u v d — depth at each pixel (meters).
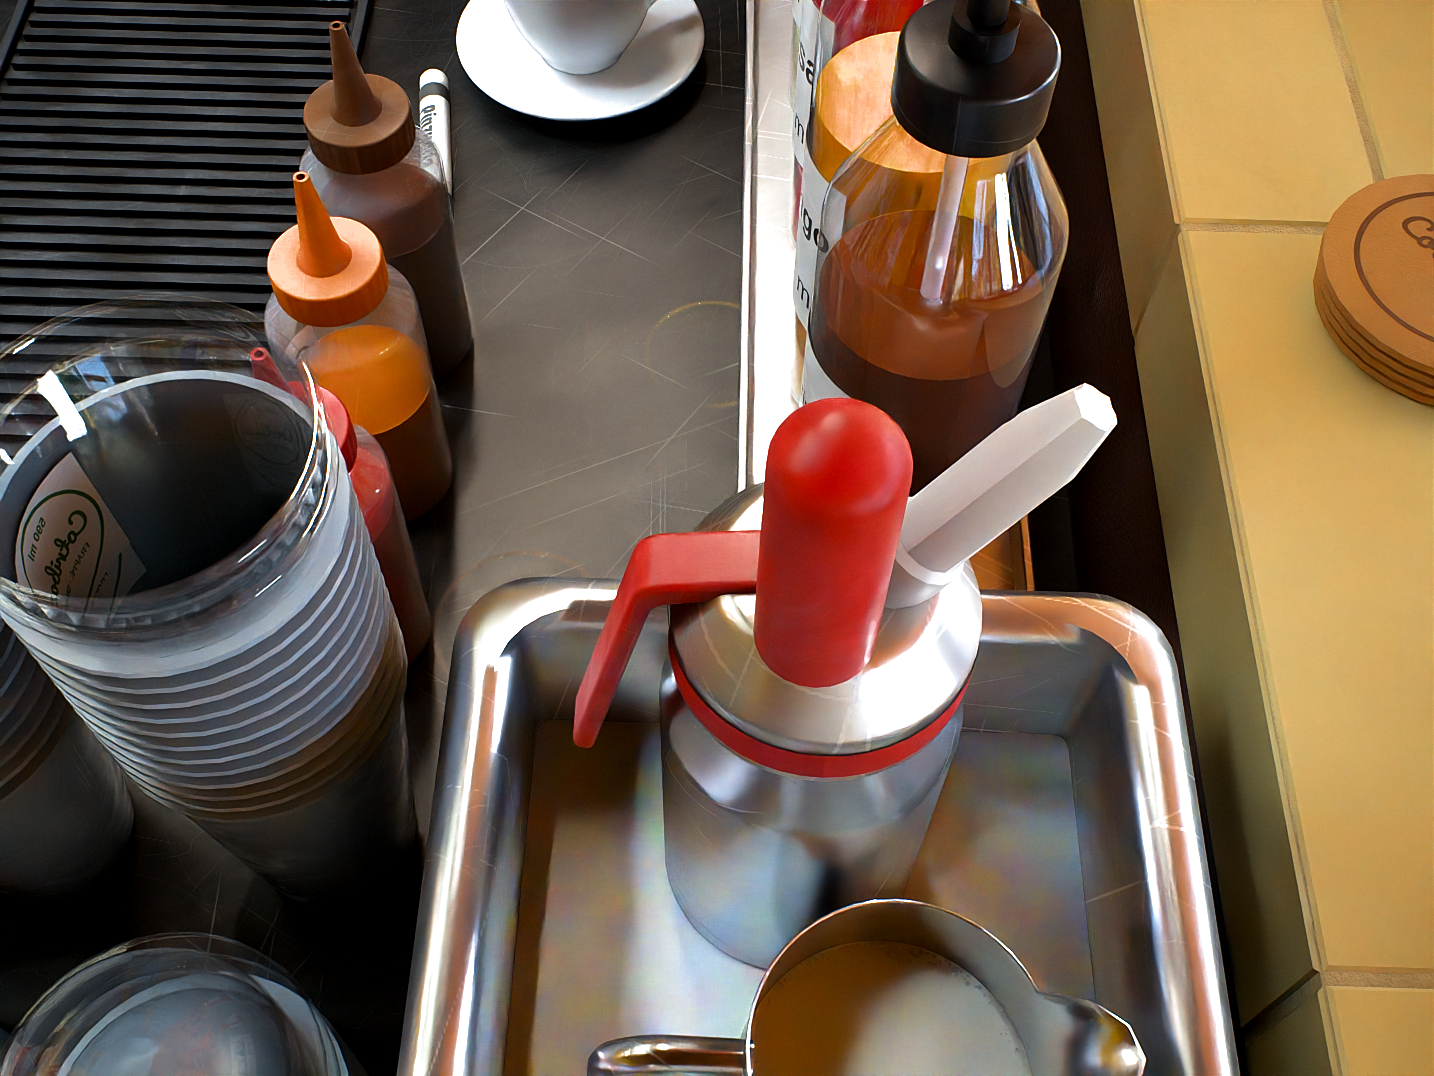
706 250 0.787
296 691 0.422
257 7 0.869
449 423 0.726
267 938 0.593
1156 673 0.452
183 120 0.826
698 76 0.857
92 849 0.579
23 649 0.473
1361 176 0.571
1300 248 0.551
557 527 0.696
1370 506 0.491
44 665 0.405
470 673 0.449
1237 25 0.615
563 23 0.793
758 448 0.653
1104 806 0.464
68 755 0.524
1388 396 0.515
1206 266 0.545
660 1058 0.390
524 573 0.682
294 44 0.855
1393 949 0.414
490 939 0.417
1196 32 0.613
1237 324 0.531
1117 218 0.643
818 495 0.268
